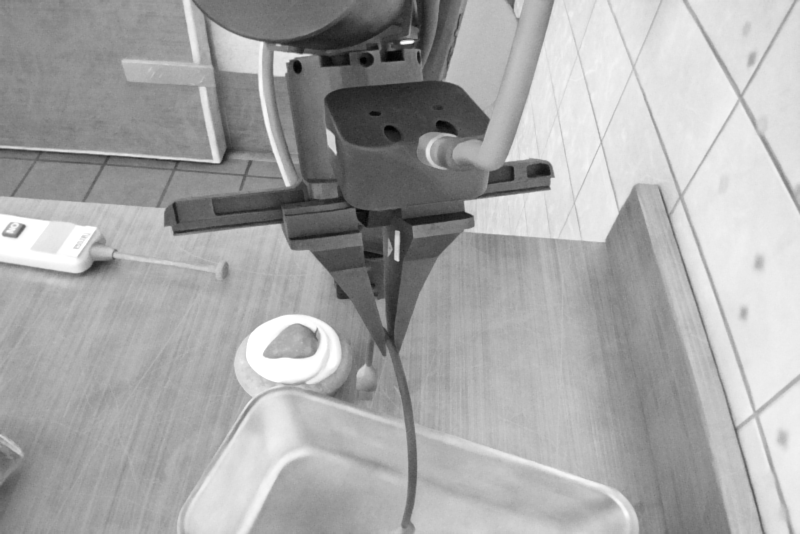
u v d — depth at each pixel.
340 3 0.191
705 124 0.468
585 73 0.788
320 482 0.426
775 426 0.351
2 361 0.470
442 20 0.439
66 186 1.851
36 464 0.419
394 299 0.310
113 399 0.456
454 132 0.199
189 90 1.722
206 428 0.447
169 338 0.494
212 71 1.659
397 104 0.211
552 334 0.522
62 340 0.486
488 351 0.507
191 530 0.335
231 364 0.483
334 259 0.278
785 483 0.335
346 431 0.406
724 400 0.400
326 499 0.418
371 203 0.202
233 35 1.692
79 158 1.936
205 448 0.437
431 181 0.201
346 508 0.415
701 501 0.379
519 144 1.156
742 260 0.403
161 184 1.883
